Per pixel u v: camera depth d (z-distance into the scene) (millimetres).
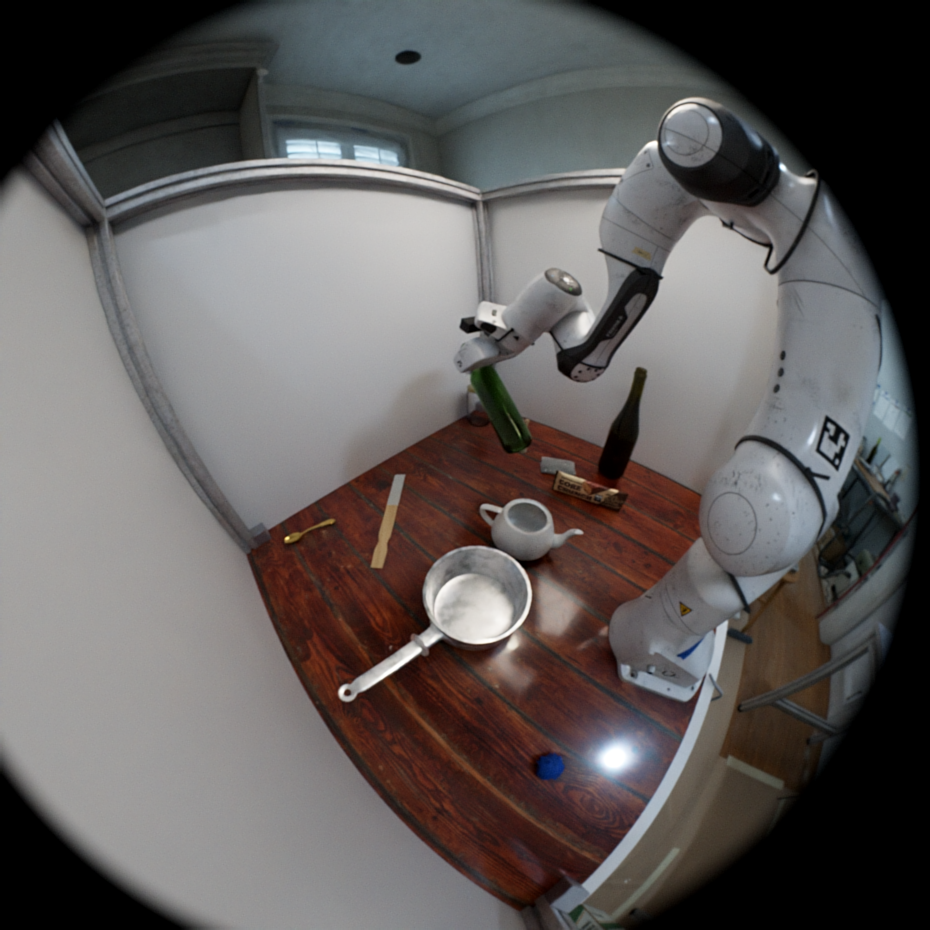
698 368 389
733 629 608
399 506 646
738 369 300
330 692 326
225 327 378
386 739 265
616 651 296
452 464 753
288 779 123
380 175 352
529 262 592
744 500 96
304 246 391
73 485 100
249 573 499
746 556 91
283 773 126
